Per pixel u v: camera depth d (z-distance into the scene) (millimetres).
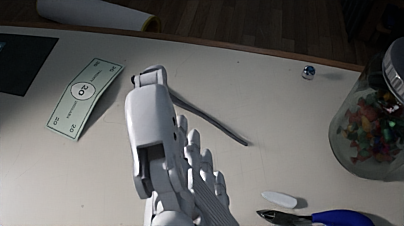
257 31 1840
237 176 381
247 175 382
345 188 367
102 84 453
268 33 1831
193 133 262
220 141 409
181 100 447
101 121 429
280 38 1806
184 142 216
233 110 436
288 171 383
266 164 389
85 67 478
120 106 443
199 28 1858
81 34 533
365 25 1701
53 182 376
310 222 345
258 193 368
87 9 1679
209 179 221
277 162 391
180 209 113
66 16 1742
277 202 354
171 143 113
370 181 370
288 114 431
